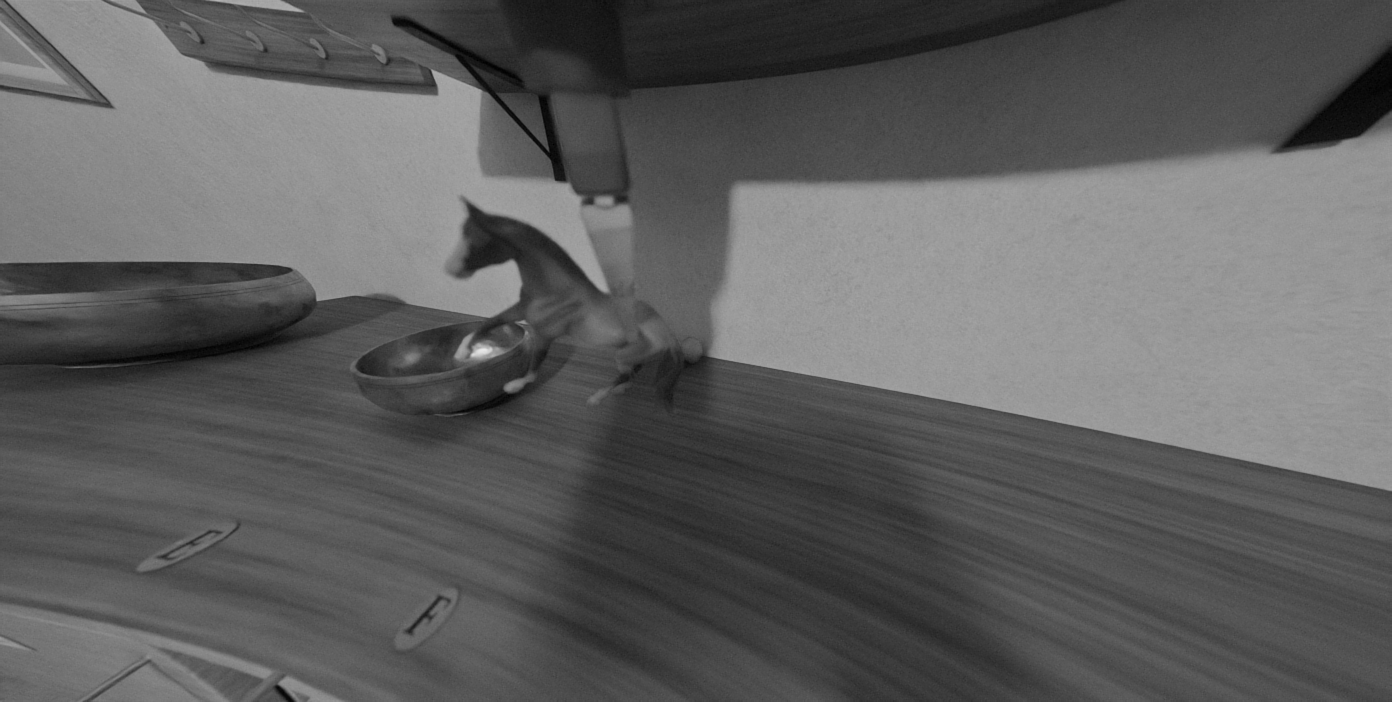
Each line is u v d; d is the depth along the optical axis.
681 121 0.475
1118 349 0.433
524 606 0.252
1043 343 0.450
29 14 0.793
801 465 0.378
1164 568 0.315
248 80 0.710
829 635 0.241
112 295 0.517
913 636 0.246
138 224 1.037
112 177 0.967
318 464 0.382
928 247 0.441
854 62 0.380
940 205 0.419
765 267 0.523
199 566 0.302
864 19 0.299
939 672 0.233
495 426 0.430
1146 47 0.343
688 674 0.221
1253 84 0.341
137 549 0.321
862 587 0.268
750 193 0.484
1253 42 0.334
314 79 0.661
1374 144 0.344
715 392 0.513
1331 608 0.313
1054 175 0.383
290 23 0.601
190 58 0.728
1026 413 0.492
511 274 0.716
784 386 0.534
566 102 0.147
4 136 0.993
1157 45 0.341
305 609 0.266
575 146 0.144
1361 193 0.355
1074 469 0.402
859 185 0.436
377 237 0.801
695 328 0.617
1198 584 0.309
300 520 0.326
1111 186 0.378
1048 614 0.270
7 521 0.359
